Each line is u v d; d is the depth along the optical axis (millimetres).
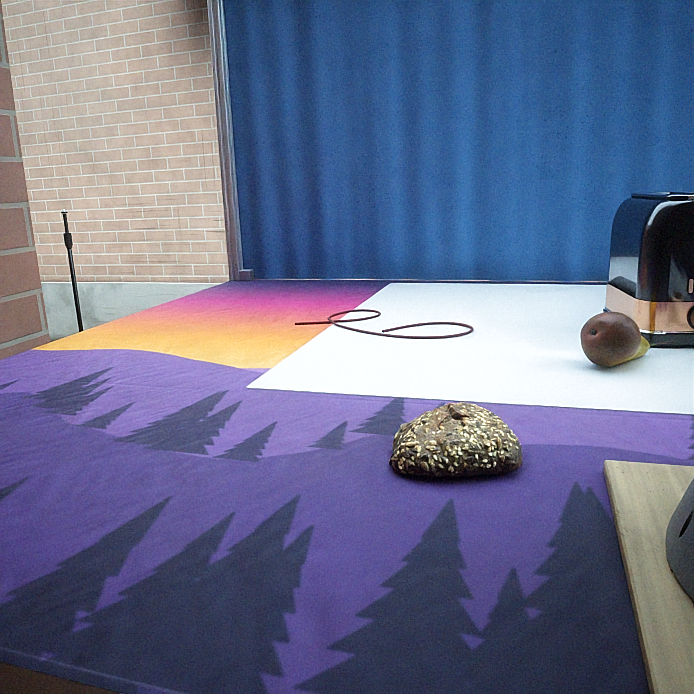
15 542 431
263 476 519
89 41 3823
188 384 775
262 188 1578
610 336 734
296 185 1557
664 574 349
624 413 622
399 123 1449
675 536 359
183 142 3802
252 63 1505
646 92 1278
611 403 648
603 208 1363
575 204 1374
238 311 1224
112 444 597
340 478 510
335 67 1455
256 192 1587
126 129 3900
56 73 3953
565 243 1399
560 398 669
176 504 478
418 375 770
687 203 797
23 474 538
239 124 1561
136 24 3699
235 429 624
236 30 1501
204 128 3736
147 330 1089
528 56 1329
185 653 321
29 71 4011
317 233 1569
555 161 1366
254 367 837
